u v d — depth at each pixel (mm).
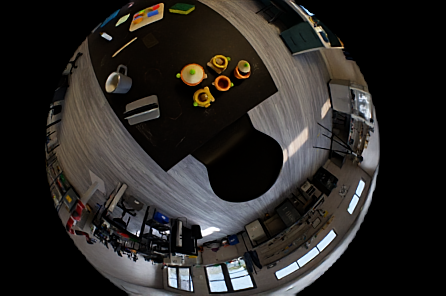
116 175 1157
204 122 385
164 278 1574
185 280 1484
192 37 235
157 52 238
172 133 380
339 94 795
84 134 758
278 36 676
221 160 719
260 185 474
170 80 301
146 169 1209
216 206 1713
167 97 325
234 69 317
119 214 1558
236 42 263
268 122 1229
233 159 671
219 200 1651
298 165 1745
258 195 441
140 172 1211
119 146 1014
